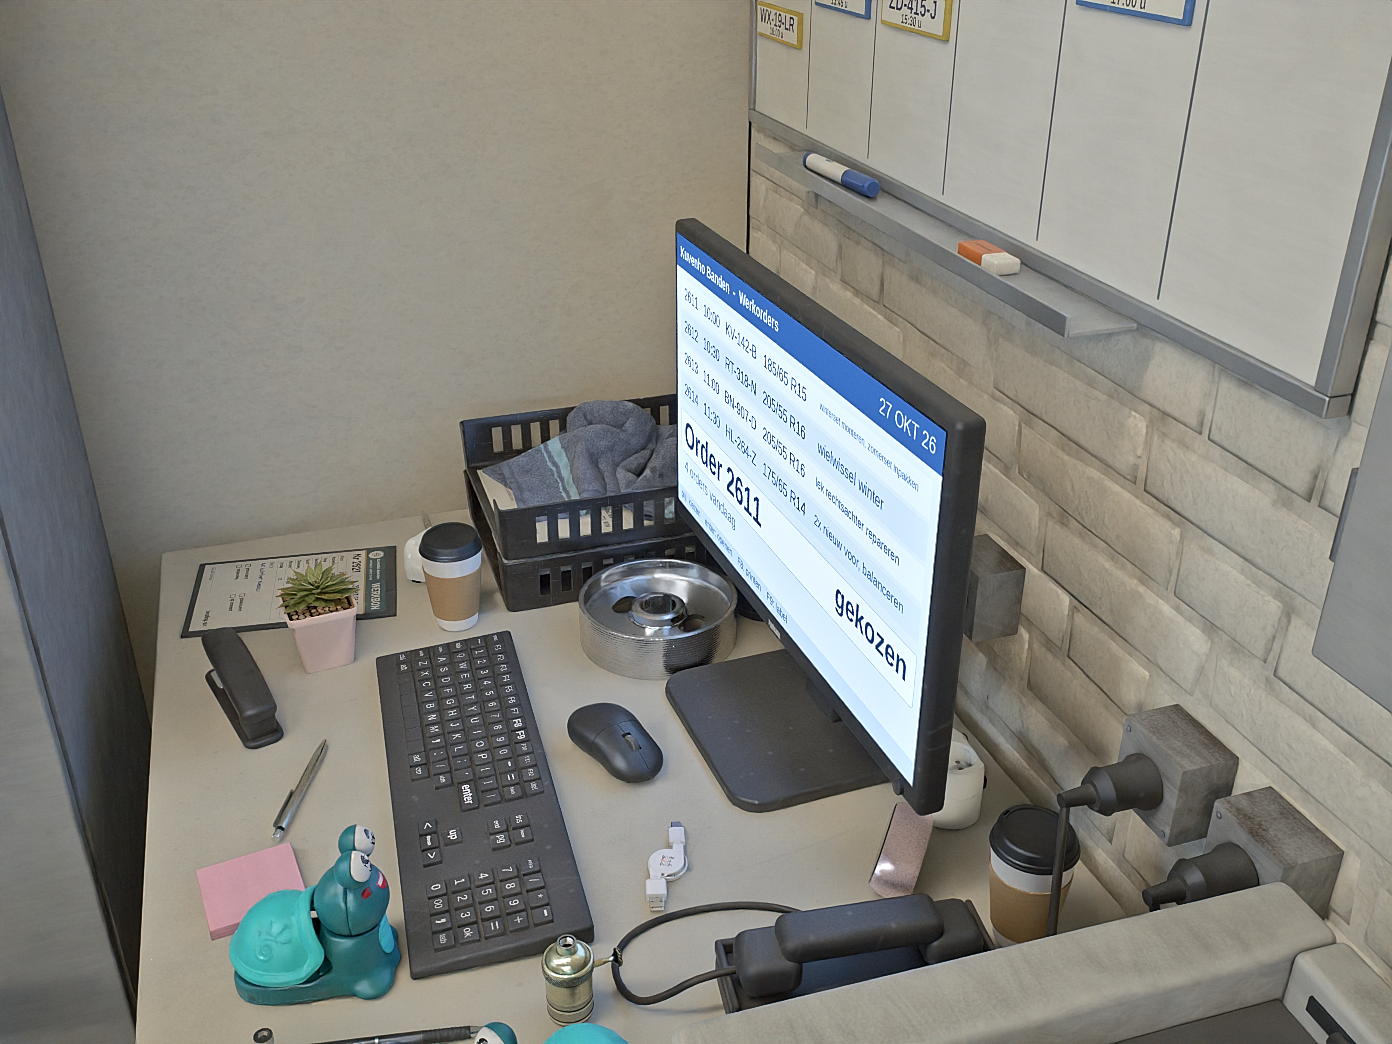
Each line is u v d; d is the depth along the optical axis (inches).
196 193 57.06
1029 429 43.84
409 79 57.85
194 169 56.61
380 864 42.99
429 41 57.43
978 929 37.25
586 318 65.51
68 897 47.31
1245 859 33.17
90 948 48.57
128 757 58.48
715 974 36.66
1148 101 34.61
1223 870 33.05
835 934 36.28
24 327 49.73
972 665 49.99
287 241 59.19
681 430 53.72
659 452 60.45
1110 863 43.03
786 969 36.04
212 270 58.68
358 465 65.00
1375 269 28.65
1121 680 40.73
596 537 56.51
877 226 45.25
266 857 42.69
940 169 45.57
